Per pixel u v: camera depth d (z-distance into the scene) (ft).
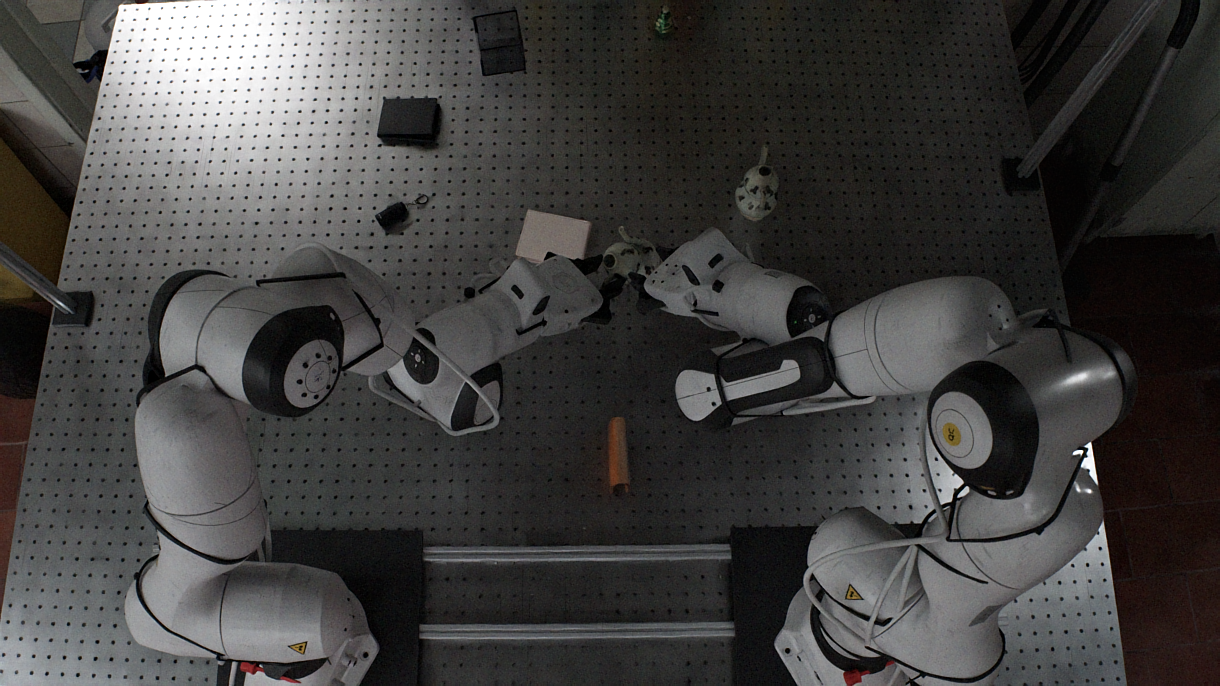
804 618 4.261
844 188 5.417
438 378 3.885
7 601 4.595
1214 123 6.330
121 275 5.207
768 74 5.677
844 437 4.922
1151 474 7.742
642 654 4.553
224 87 5.628
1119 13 6.972
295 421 4.931
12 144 7.655
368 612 4.525
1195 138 6.564
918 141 5.530
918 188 5.423
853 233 5.320
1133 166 7.390
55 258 8.128
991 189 5.427
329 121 5.546
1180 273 8.380
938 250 5.290
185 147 5.486
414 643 4.478
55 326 5.081
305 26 5.781
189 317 2.962
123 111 5.573
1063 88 7.919
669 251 4.515
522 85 5.635
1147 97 6.374
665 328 5.119
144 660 4.548
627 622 4.603
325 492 4.807
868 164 5.472
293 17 5.805
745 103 5.604
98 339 5.077
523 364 5.046
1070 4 6.697
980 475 2.608
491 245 5.293
